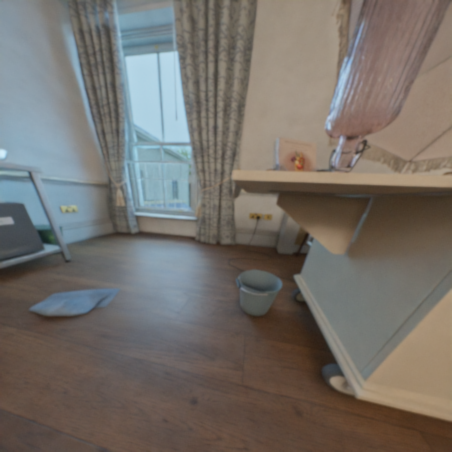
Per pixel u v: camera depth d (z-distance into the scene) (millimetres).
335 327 505
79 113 1515
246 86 1284
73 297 800
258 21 1167
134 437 359
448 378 318
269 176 227
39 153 1289
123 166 1710
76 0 1231
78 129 1529
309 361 553
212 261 1357
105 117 1533
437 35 565
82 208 1687
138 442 352
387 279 356
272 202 1671
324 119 1319
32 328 620
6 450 332
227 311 773
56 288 874
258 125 1423
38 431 360
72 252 1378
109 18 1215
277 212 1703
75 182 1562
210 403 426
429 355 304
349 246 497
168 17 1299
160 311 748
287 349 593
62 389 437
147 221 2175
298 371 518
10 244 893
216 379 482
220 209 1777
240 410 415
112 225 2062
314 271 716
